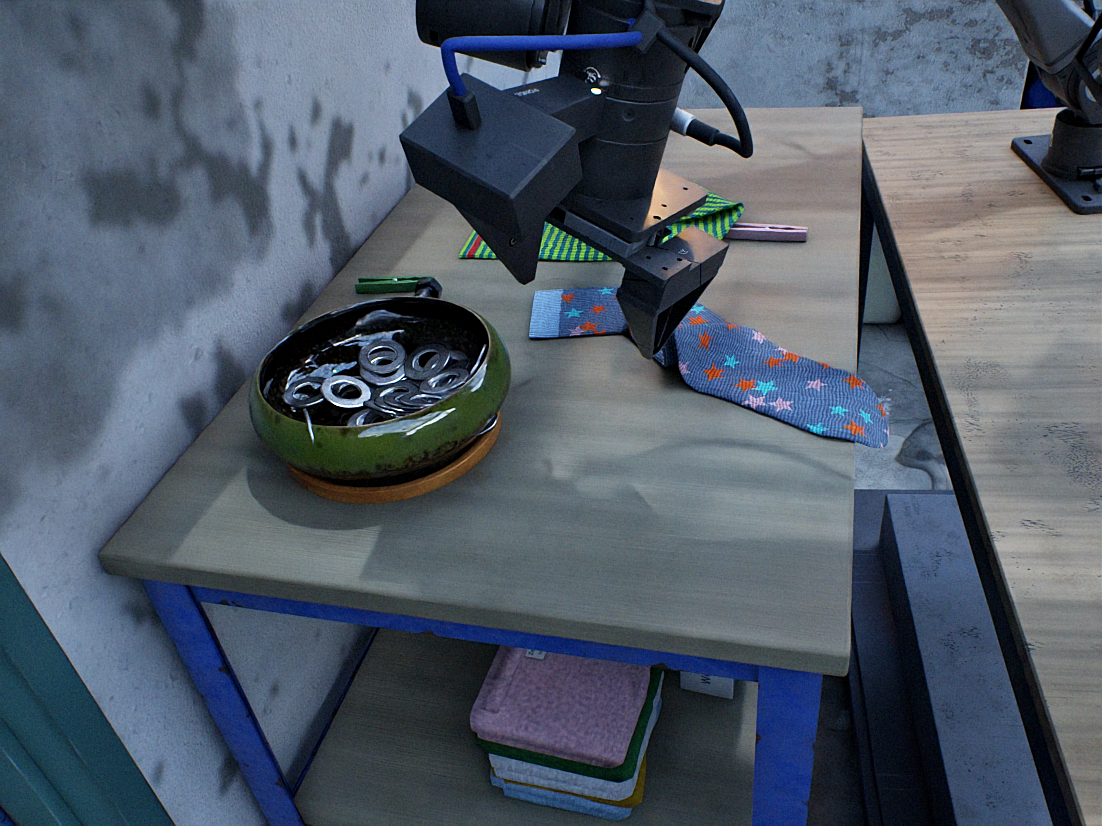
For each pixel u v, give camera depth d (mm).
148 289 669
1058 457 697
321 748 902
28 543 582
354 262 923
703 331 701
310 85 853
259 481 668
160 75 664
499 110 417
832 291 786
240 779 829
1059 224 968
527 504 619
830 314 759
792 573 548
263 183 794
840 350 718
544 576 567
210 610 768
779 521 582
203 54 707
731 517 589
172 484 676
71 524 615
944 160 1116
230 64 739
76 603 625
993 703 1143
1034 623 583
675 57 449
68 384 604
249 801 846
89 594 636
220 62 727
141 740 698
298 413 693
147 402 677
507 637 592
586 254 875
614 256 487
